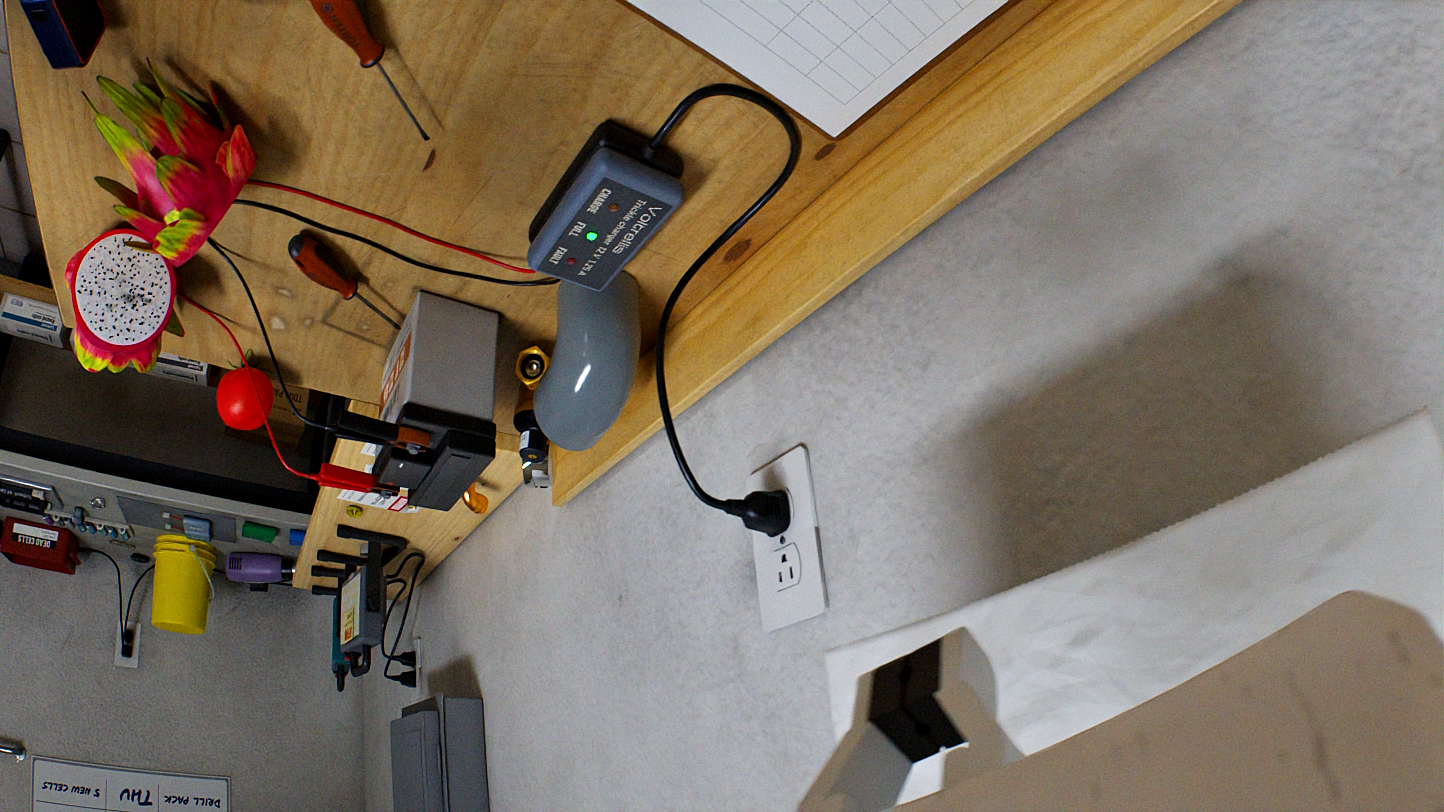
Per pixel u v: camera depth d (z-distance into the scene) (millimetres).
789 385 593
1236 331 336
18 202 1234
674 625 658
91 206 388
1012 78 447
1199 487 339
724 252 619
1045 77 427
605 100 453
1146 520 358
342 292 527
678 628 653
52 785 1108
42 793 1079
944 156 482
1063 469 402
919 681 156
